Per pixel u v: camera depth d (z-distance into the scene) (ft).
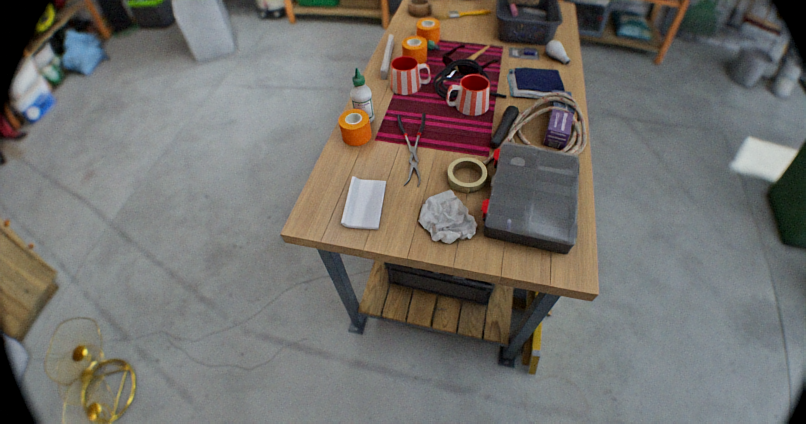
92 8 9.605
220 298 5.388
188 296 5.415
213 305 5.326
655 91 7.896
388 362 4.811
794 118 7.463
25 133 7.969
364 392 4.607
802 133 7.168
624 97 7.769
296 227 2.956
